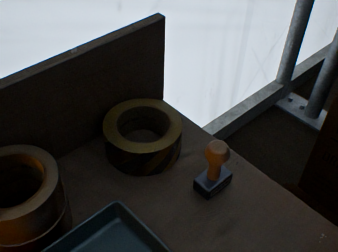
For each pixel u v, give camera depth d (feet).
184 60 4.321
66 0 2.908
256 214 1.700
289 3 5.239
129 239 1.590
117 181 1.818
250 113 5.773
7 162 1.531
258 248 1.583
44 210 1.378
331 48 5.174
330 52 5.210
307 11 5.235
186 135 2.040
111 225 1.635
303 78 6.491
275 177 5.201
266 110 6.164
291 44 5.618
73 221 1.661
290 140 5.698
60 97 1.698
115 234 1.606
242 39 4.915
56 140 1.824
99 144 1.985
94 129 1.967
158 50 1.975
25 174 1.598
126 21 3.429
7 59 2.851
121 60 1.832
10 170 1.565
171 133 1.818
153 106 1.952
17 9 2.691
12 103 1.543
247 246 1.589
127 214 1.566
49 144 1.807
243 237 1.618
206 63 4.653
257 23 4.956
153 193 1.772
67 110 1.769
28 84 1.547
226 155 1.613
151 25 1.843
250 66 5.451
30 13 2.770
